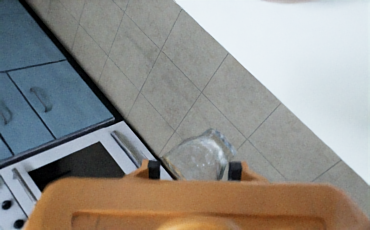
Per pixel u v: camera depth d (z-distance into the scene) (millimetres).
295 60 524
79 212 186
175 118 1807
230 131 1591
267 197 202
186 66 1647
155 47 1745
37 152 1653
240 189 210
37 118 1730
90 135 1830
